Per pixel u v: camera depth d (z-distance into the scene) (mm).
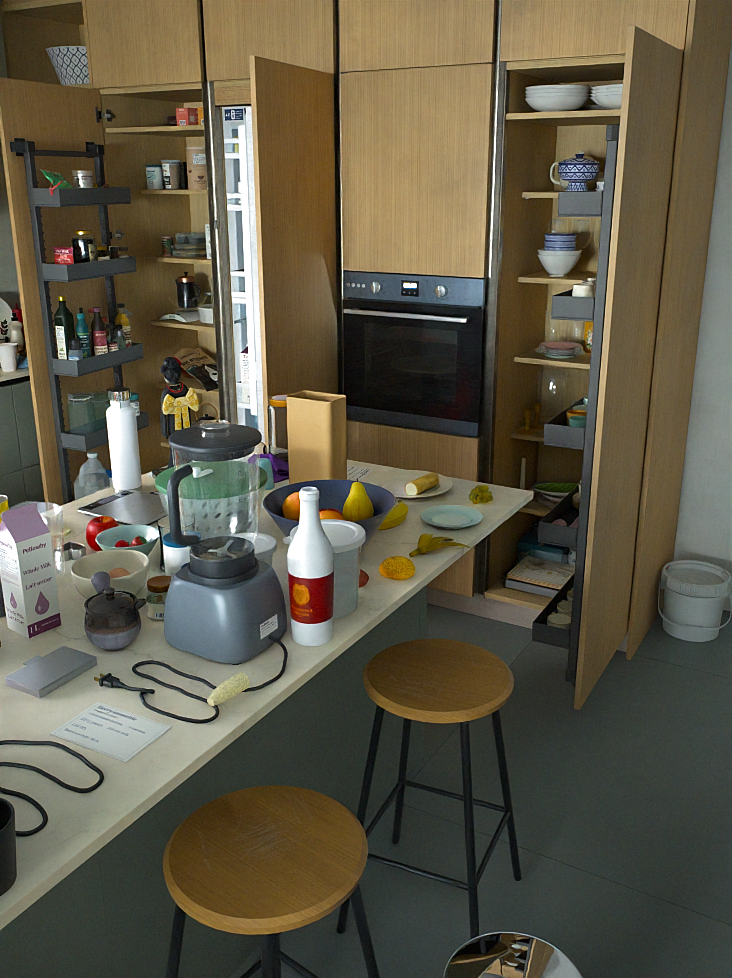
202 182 4114
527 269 3521
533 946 1668
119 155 4106
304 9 3349
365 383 3694
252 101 2886
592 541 2724
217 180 3813
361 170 3412
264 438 3263
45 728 1384
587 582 2769
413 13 3149
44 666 1529
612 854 2435
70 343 3752
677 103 2807
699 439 3671
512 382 3573
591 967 2087
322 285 3486
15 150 3523
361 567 1952
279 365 3237
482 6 3027
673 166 2887
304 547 1567
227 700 1457
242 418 4113
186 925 1881
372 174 3394
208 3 3543
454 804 2630
